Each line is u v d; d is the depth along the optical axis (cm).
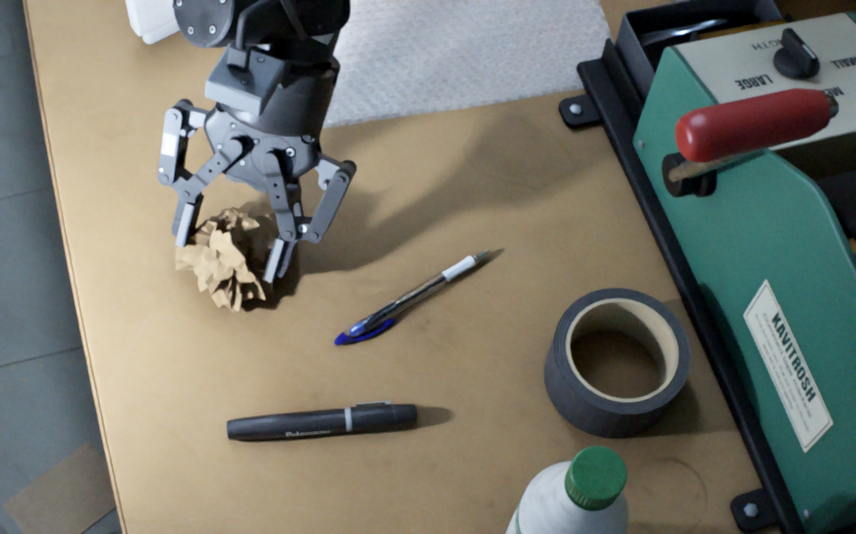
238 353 89.7
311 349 90.0
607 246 94.4
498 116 100.4
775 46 86.2
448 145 98.9
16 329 187.8
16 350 186.0
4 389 182.8
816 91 62.5
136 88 101.5
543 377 89.0
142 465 85.4
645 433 86.9
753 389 85.6
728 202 82.9
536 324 91.1
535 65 103.1
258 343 90.2
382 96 101.1
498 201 96.3
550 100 101.3
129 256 93.6
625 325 89.6
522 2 106.5
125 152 98.3
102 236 94.5
